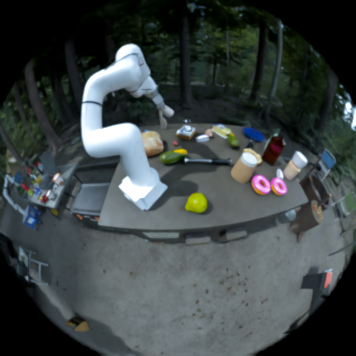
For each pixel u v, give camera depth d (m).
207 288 0.767
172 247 1.086
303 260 0.621
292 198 0.374
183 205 0.399
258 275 0.750
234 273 0.836
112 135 0.214
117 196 0.428
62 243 0.936
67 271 0.681
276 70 1.495
